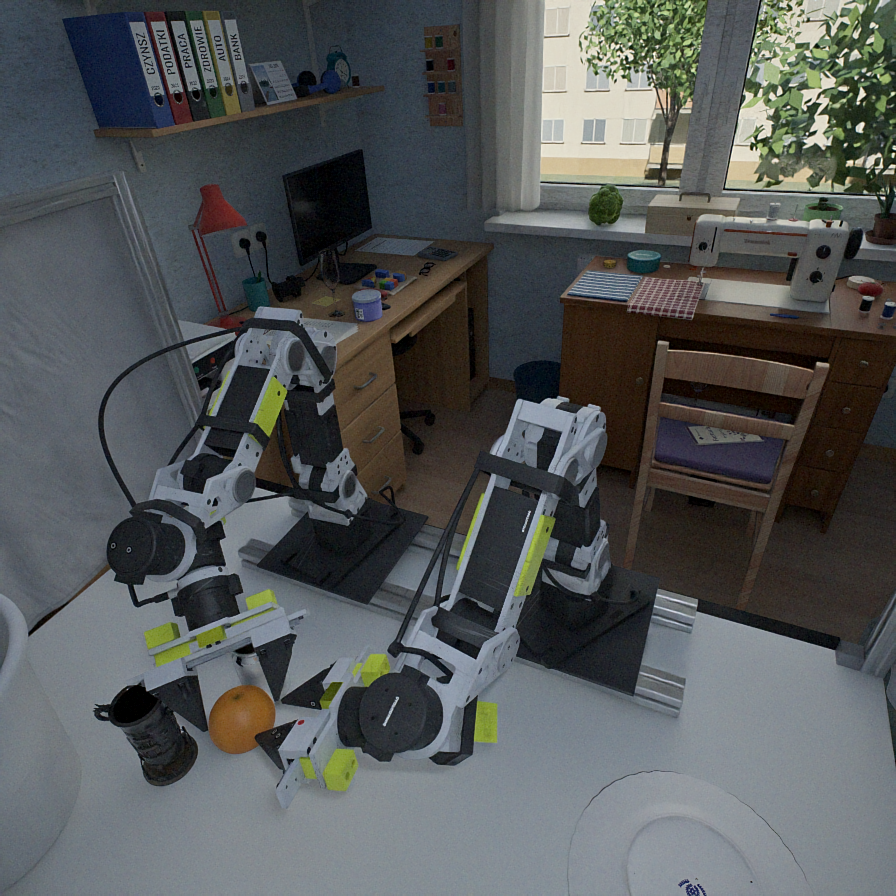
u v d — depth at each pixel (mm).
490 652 554
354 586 1004
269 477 1926
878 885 662
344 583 1011
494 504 610
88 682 935
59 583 1055
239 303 2251
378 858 712
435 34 2308
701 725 822
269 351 851
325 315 2076
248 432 727
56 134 1560
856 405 1814
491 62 2282
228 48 1693
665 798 737
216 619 668
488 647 547
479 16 2069
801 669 882
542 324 2781
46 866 726
